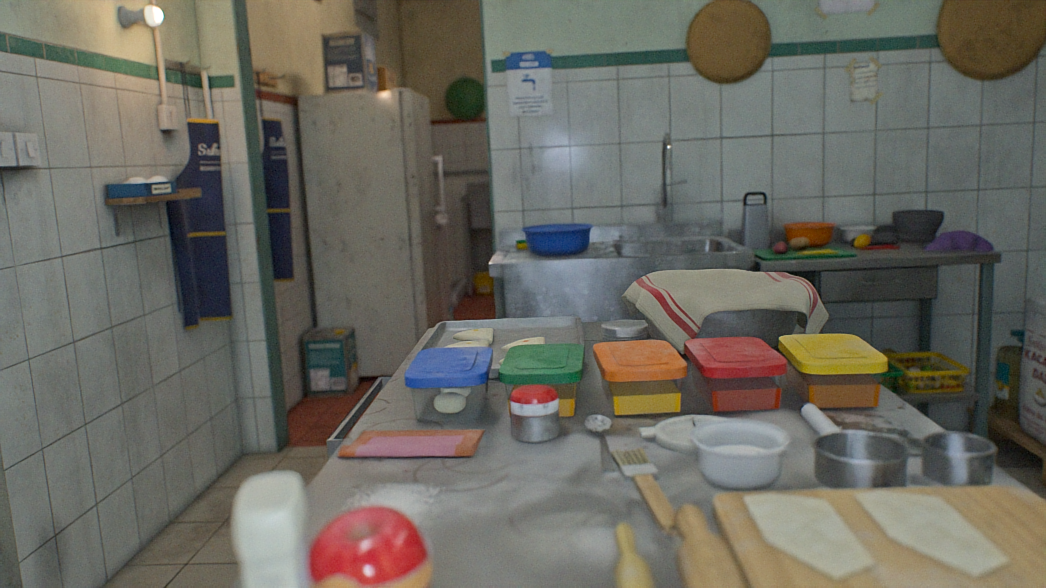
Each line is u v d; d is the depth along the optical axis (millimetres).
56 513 2219
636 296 1441
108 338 2505
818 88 3134
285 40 4257
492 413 1134
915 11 3071
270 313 3443
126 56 2676
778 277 1498
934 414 3316
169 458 2853
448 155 7539
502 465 940
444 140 7518
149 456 2719
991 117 3118
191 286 2992
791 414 1067
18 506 2068
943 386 2835
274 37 4092
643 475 869
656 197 3233
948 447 875
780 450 816
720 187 3214
